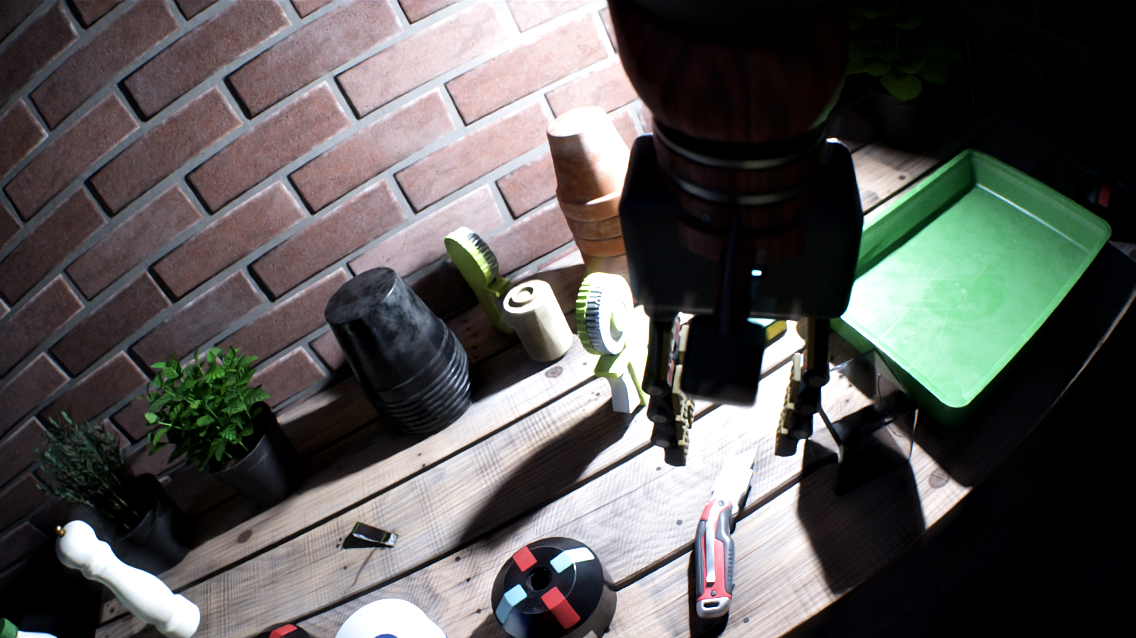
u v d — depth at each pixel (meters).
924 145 0.711
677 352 0.326
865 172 0.738
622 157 0.666
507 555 0.585
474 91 0.757
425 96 0.747
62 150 0.650
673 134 0.199
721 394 0.169
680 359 0.320
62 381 0.813
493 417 0.732
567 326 0.750
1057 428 0.705
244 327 0.852
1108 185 0.420
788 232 0.192
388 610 0.447
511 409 0.729
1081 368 0.387
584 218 0.695
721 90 0.163
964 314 0.508
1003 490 0.755
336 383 0.939
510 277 0.919
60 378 0.810
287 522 0.751
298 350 0.893
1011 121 0.858
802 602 0.419
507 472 0.663
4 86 0.577
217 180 0.734
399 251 0.852
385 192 0.801
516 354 0.795
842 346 0.572
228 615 0.673
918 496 0.423
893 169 0.714
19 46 0.558
